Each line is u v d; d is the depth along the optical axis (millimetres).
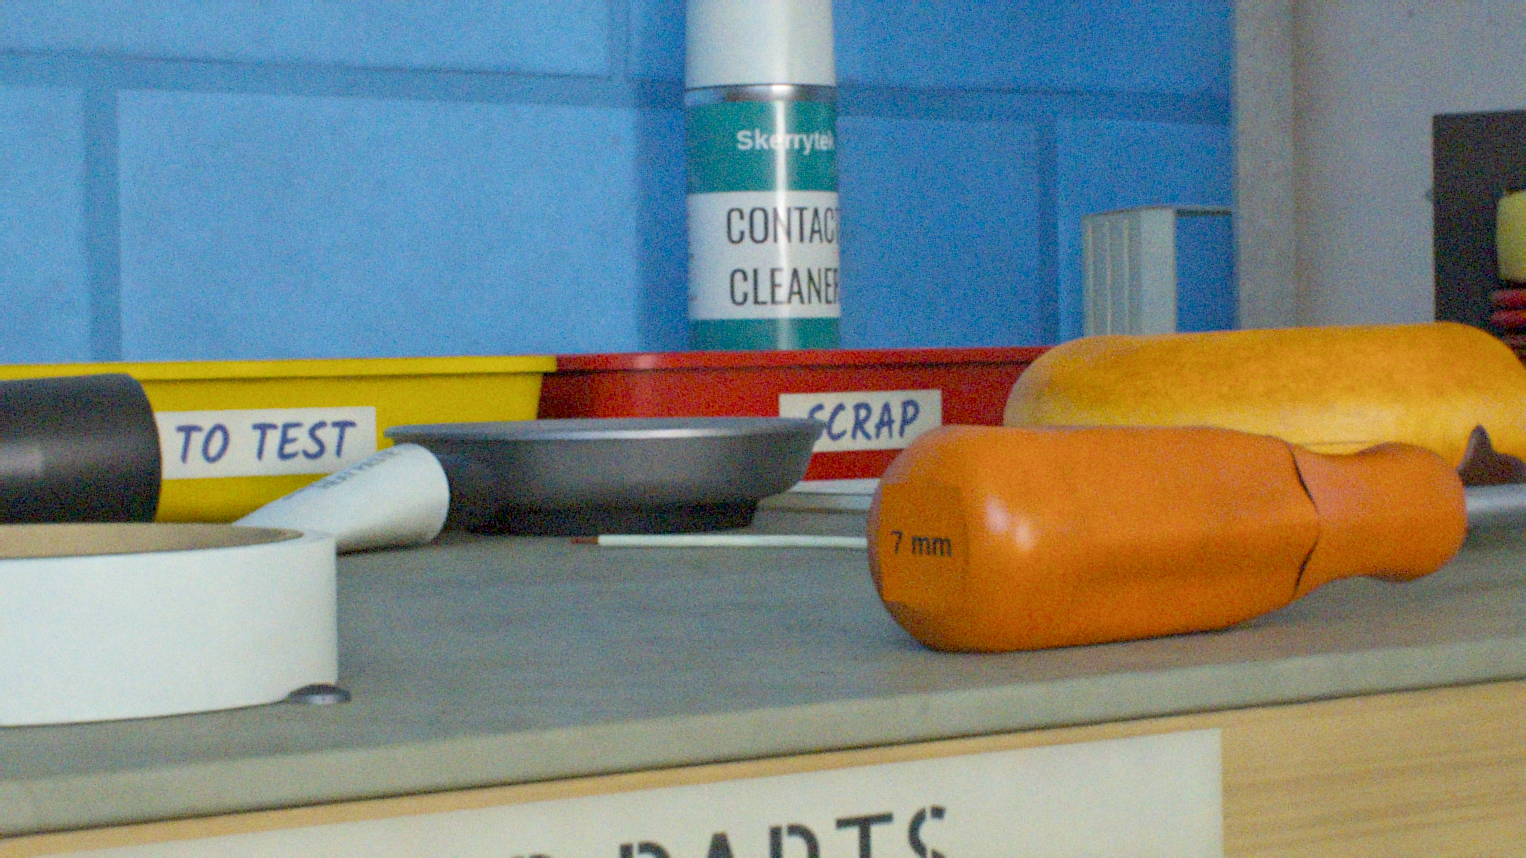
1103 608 478
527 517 788
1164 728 447
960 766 425
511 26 1217
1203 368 651
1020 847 431
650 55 1251
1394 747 472
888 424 997
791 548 725
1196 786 448
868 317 1313
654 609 563
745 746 406
